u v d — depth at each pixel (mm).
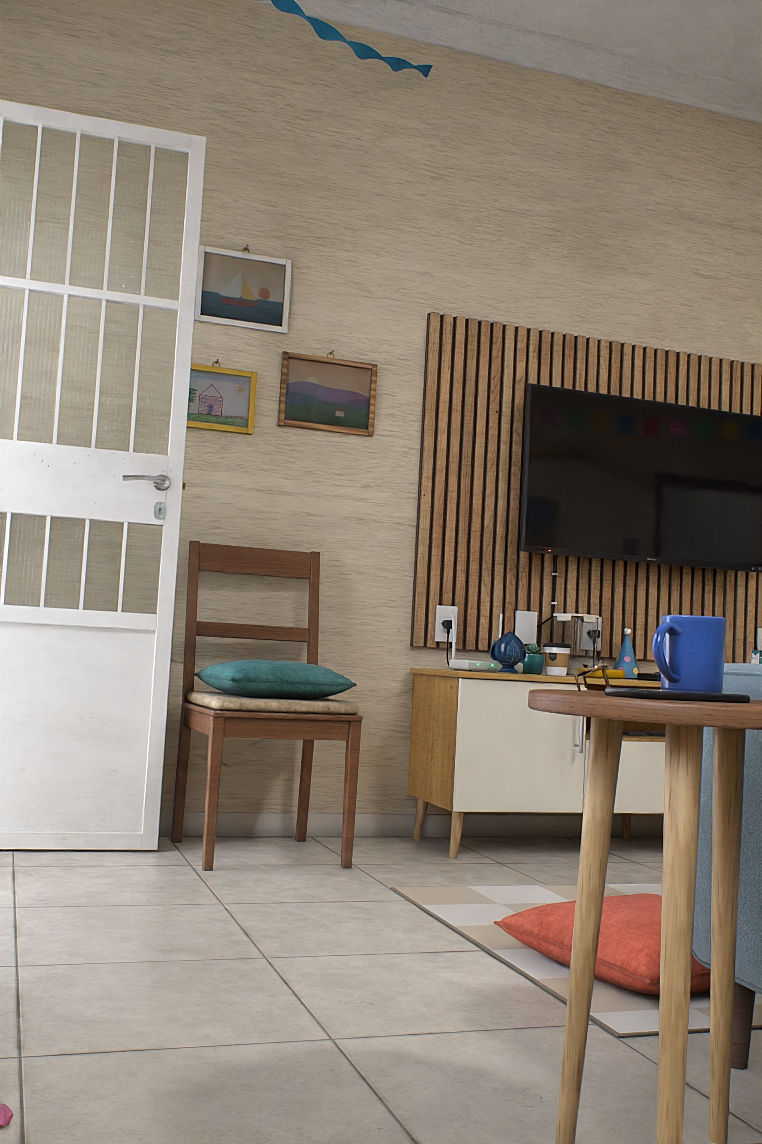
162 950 2122
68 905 2440
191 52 3551
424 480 3686
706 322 4111
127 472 3156
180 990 1882
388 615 3653
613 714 1147
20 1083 1453
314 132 3667
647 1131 1409
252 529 3526
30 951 2066
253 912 2470
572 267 3945
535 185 3917
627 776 3432
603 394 3776
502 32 3840
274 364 3579
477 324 3780
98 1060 1547
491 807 3283
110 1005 1784
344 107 3706
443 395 3725
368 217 3711
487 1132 1380
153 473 3176
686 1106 1498
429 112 3803
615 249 4005
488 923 2461
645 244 4047
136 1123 1351
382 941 2279
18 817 3035
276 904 2560
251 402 3531
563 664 3422
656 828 3915
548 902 2714
